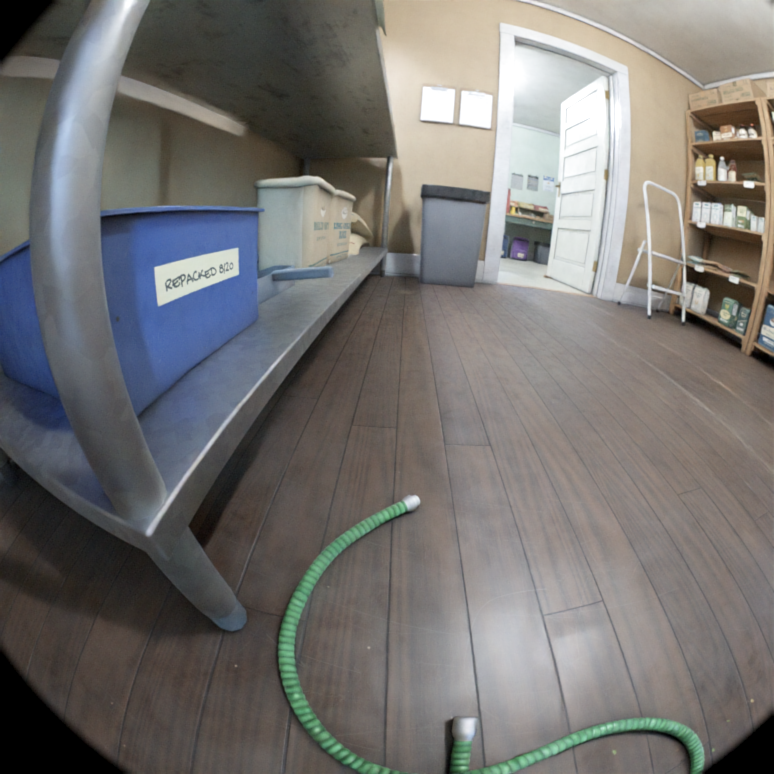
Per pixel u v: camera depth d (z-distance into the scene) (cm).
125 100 37.7
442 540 34.9
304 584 25.9
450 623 24.4
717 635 13.5
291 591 26.0
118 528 11.3
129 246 16.7
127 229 16.0
